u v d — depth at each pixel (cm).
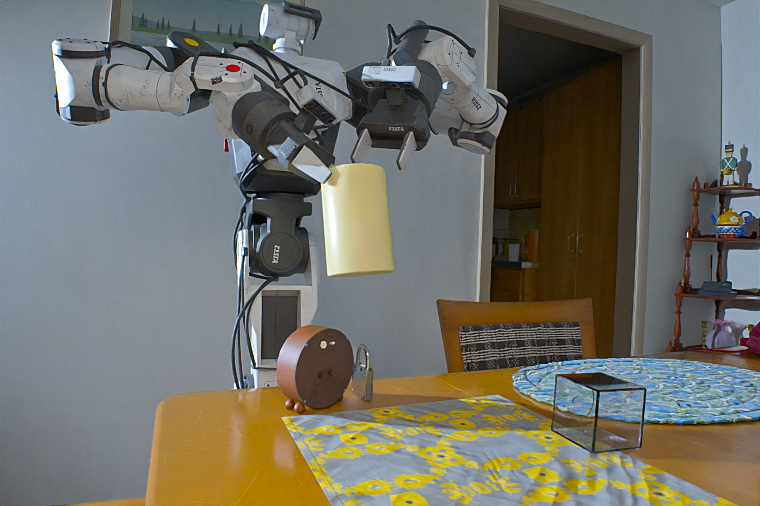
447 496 45.1
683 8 246.1
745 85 244.8
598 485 47.6
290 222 104.9
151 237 160.0
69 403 152.1
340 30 181.0
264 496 44.0
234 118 74.9
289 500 43.5
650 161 236.4
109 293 155.8
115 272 156.3
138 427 159.6
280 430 60.3
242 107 74.0
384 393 77.6
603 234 272.1
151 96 75.0
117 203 156.0
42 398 149.3
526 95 424.7
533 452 55.7
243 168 101.1
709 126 254.3
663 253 243.2
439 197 197.2
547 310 127.7
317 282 107.6
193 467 49.0
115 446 157.2
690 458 54.3
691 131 249.2
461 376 89.6
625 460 53.6
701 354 115.1
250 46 99.1
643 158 235.4
